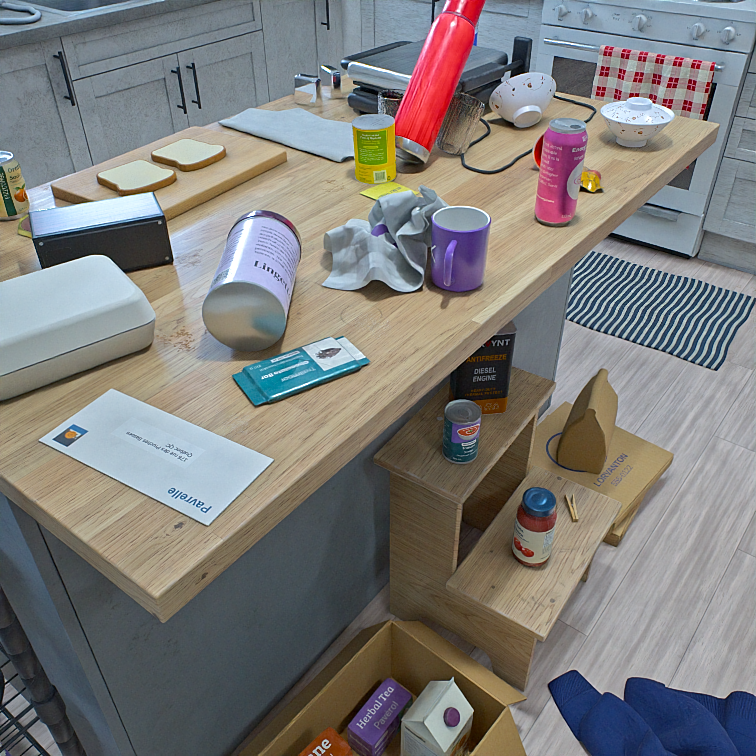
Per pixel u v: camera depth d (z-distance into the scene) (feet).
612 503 5.299
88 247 3.455
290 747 4.320
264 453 2.596
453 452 4.415
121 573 2.214
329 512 4.578
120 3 8.422
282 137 4.933
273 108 5.540
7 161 3.933
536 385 5.055
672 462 6.789
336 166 4.648
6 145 7.913
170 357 3.053
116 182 4.187
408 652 4.781
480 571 4.840
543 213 3.930
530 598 4.673
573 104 5.548
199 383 2.914
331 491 4.499
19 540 2.828
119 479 2.493
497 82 5.495
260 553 4.118
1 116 7.762
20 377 2.796
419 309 3.327
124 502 2.420
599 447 6.116
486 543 5.022
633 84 8.672
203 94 9.680
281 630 4.654
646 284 9.250
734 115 8.530
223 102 9.987
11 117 7.846
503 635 4.846
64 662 3.497
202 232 3.945
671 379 7.760
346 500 4.698
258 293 2.904
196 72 9.469
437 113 4.447
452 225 3.490
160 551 2.260
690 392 7.588
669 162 4.644
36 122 8.076
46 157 8.310
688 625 5.451
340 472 4.500
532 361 6.511
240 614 4.191
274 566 4.292
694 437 7.052
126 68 8.653
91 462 2.559
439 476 4.379
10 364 2.747
